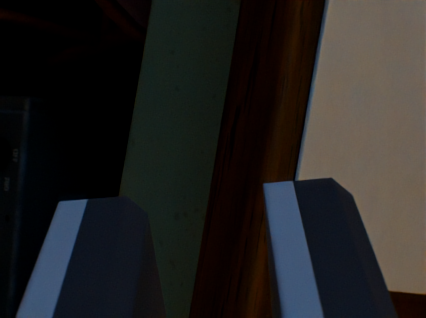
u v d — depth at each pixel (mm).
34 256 652
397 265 273
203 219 274
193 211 279
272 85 221
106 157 663
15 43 989
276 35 222
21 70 999
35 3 1006
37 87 1019
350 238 62
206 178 277
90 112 682
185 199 283
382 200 261
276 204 69
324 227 64
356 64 242
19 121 640
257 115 223
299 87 224
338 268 58
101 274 61
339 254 60
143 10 559
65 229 68
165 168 294
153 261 75
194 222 278
